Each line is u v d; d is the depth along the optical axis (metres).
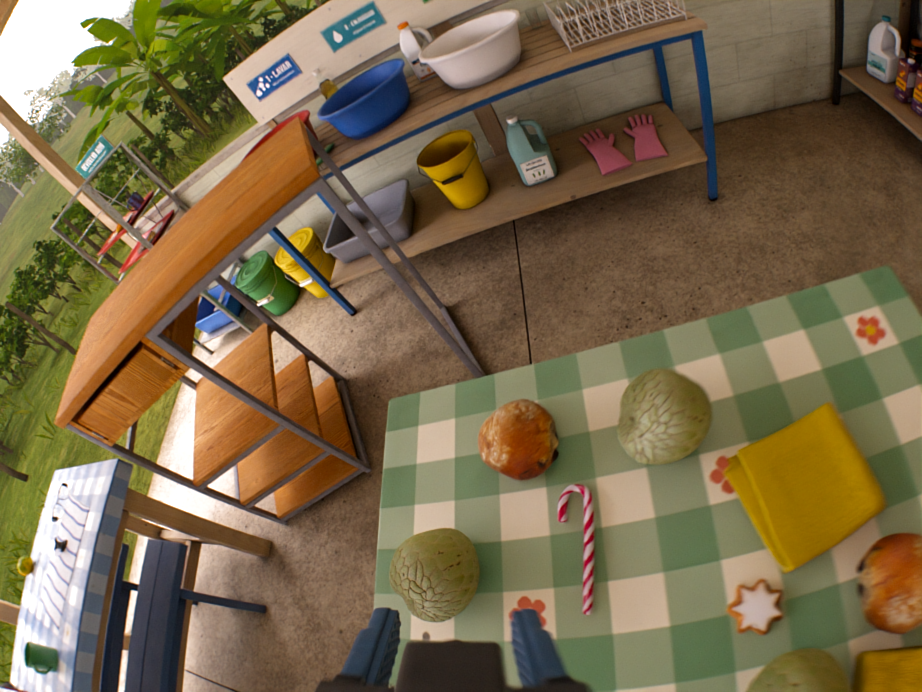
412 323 1.896
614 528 0.440
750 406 0.438
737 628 0.322
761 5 1.248
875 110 1.349
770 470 0.374
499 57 1.180
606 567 0.420
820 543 0.309
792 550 0.318
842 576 0.294
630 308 1.454
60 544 0.973
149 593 1.115
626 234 1.639
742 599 0.330
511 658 0.404
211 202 1.058
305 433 1.296
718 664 0.311
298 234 2.212
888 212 1.120
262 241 2.390
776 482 0.365
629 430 0.437
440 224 1.828
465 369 1.630
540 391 0.578
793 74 1.471
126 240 2.281
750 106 1.653
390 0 1.356
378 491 1.499
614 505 0.454
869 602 0.247
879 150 1.250
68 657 0.694
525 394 0.586
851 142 1.341
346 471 1.528
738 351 0.478
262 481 1.420
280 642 1.300
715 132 1.729
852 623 0.264
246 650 1.329
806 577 0.314
